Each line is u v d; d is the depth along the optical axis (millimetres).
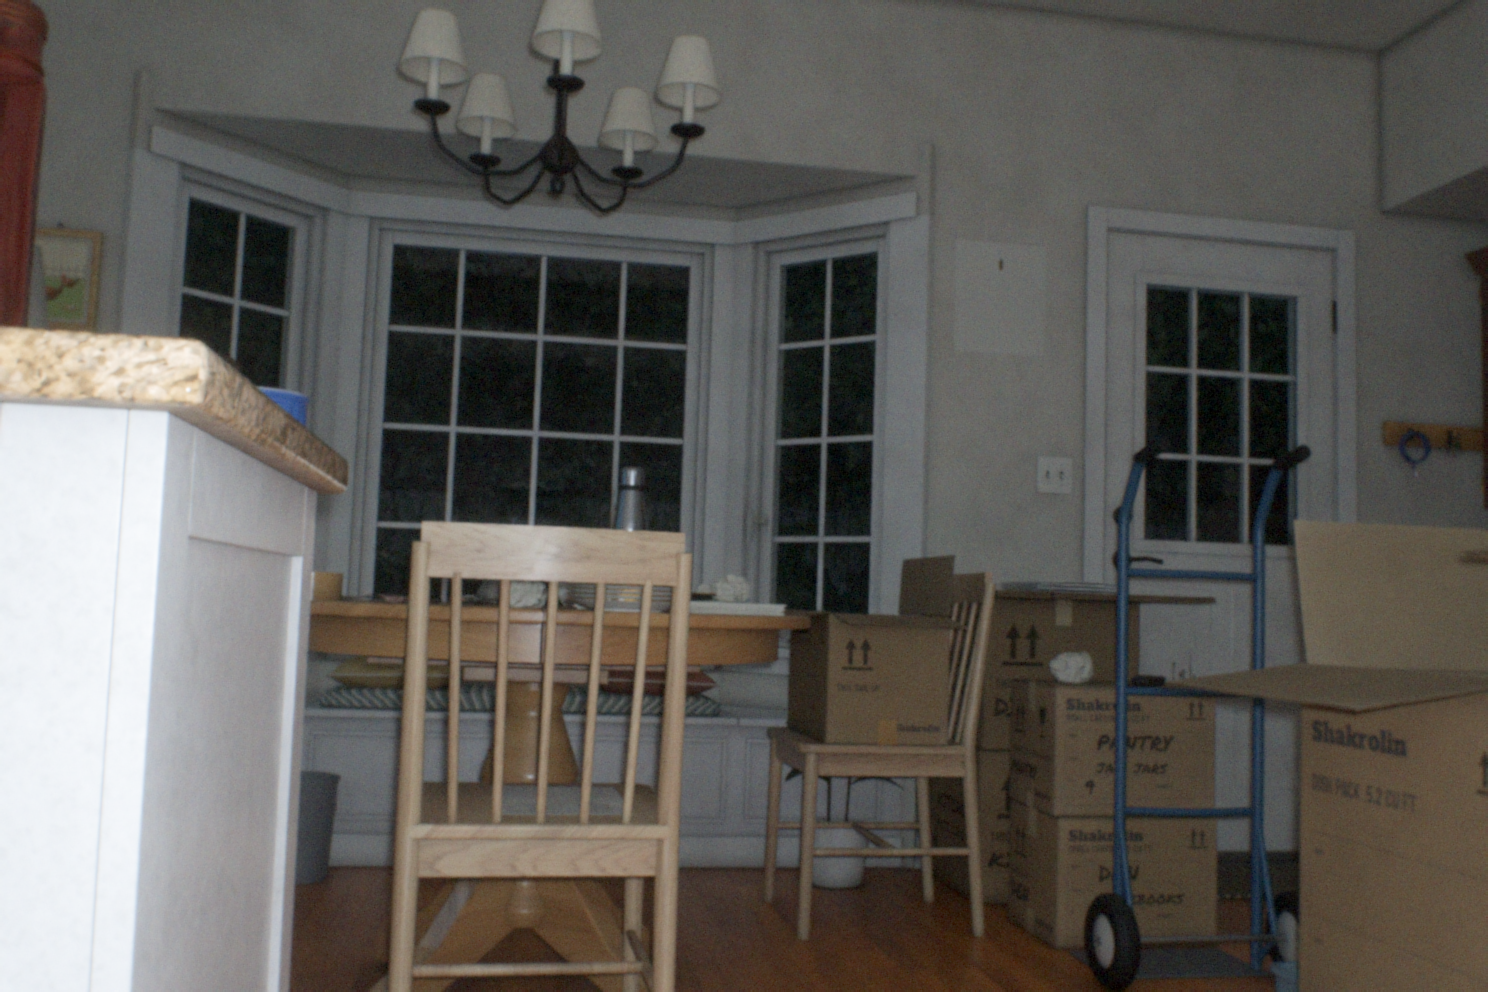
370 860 3713
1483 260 4380
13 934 626
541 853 1880
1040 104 4254
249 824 959
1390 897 1735
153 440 654
